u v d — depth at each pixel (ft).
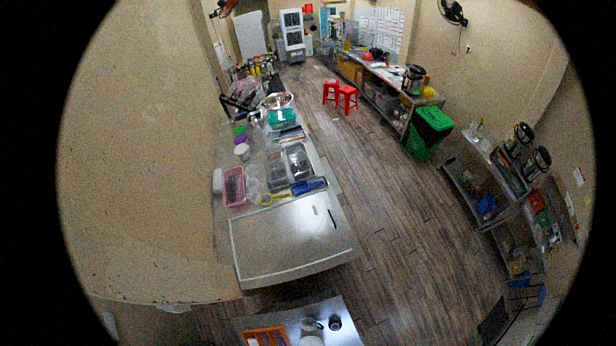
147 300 0.559
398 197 6.398
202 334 2.976
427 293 4.102
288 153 4.325
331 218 3.220
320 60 15.629
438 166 6.882
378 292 4.413
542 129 1.989
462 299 3.575
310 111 9.780
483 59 3.490
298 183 3.758
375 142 8.135
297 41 13.100
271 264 2.866
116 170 0.882
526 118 2.509
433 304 3.793
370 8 7.872
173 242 1.754
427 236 5.361
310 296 3.972
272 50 16.452
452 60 5.086
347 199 6.471
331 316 2.131
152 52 1.377
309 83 12.107
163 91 2.046
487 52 3.109
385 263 4.985
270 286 4.065
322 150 7.930
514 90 2.748
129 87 1.017
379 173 7.090
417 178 6.858
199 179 3.293
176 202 2.196
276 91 6.539
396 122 8.107
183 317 2.915
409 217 5.880
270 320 2.051
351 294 4.456
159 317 1.863
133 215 1.075
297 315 2.143
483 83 4.107
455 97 6.002
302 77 12.926
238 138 4.429
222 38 6.410
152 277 0.803
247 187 3.888
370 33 9.516
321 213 3.424
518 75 2.258
